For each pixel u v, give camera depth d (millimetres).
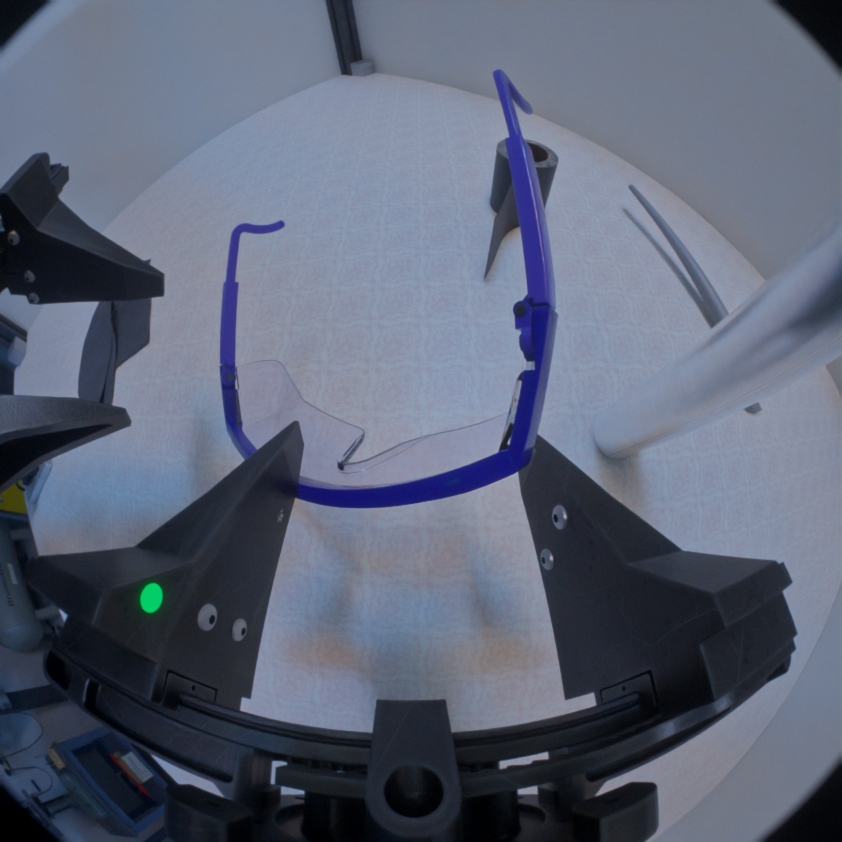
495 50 297
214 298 291
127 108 243
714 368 101
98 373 274
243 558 67
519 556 209
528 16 204
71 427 55
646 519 207
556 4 160
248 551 69
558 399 239
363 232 299
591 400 236
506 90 54
